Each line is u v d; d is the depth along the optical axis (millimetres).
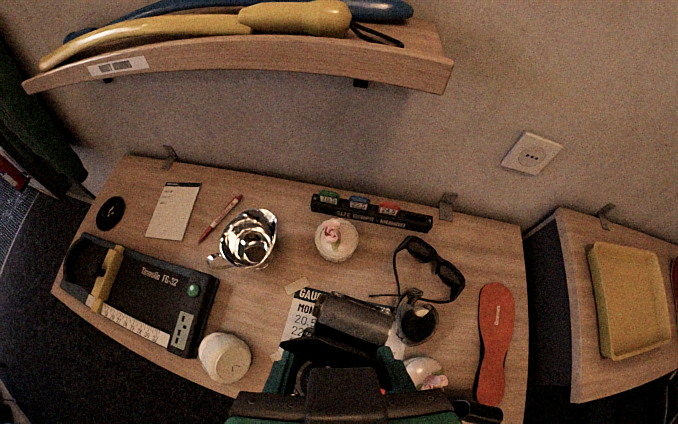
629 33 138
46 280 1159
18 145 512
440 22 235
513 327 398
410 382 138
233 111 426
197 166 570
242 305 417
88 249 427
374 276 454
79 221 1429
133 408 887
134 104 435
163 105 431
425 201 553
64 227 1391
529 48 223
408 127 388
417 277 455
